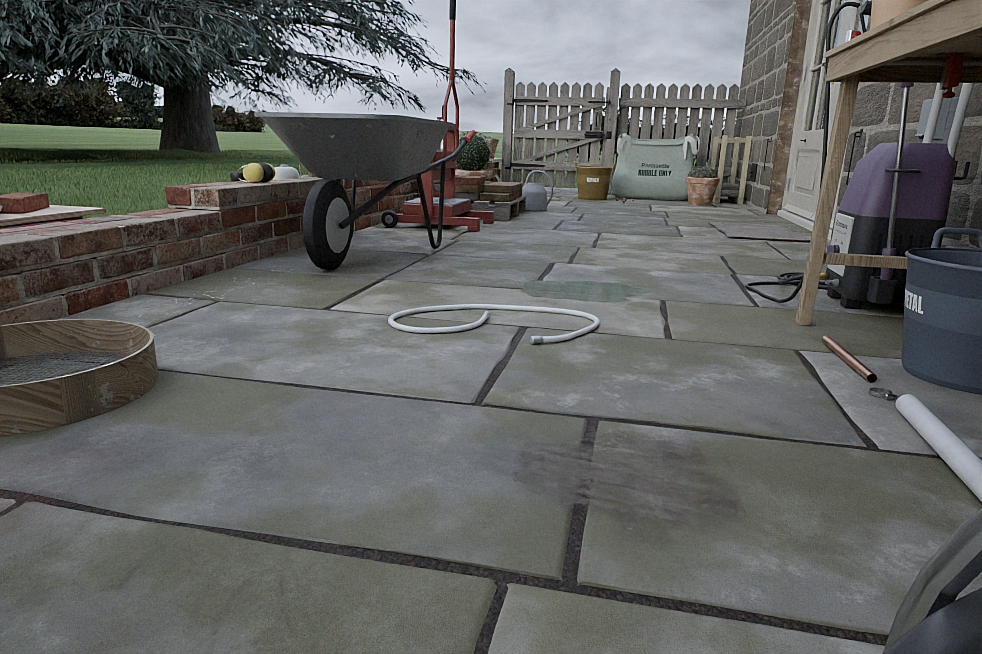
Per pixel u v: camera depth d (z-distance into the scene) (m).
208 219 2.318
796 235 3.799
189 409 1.181
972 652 0.106
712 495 0.937
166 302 1.936
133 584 0.718
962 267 1.308
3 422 1.051
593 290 2.245
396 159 2.501
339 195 2.439
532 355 1.537
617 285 2.346
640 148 6.242
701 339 1.709
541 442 1.087
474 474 0.975
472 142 4.950
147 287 2.049
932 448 1.105
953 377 1.377
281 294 2.070
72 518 0.838
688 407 1.253
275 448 1.040
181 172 8.906
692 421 1.190
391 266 2.587
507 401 1.258
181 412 1.167
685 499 0.924
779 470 1.015
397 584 0.729
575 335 1.677
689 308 2.035
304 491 0.917
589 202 5.835
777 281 2.499
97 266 1.853
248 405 1.205
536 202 4.916
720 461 1.039
